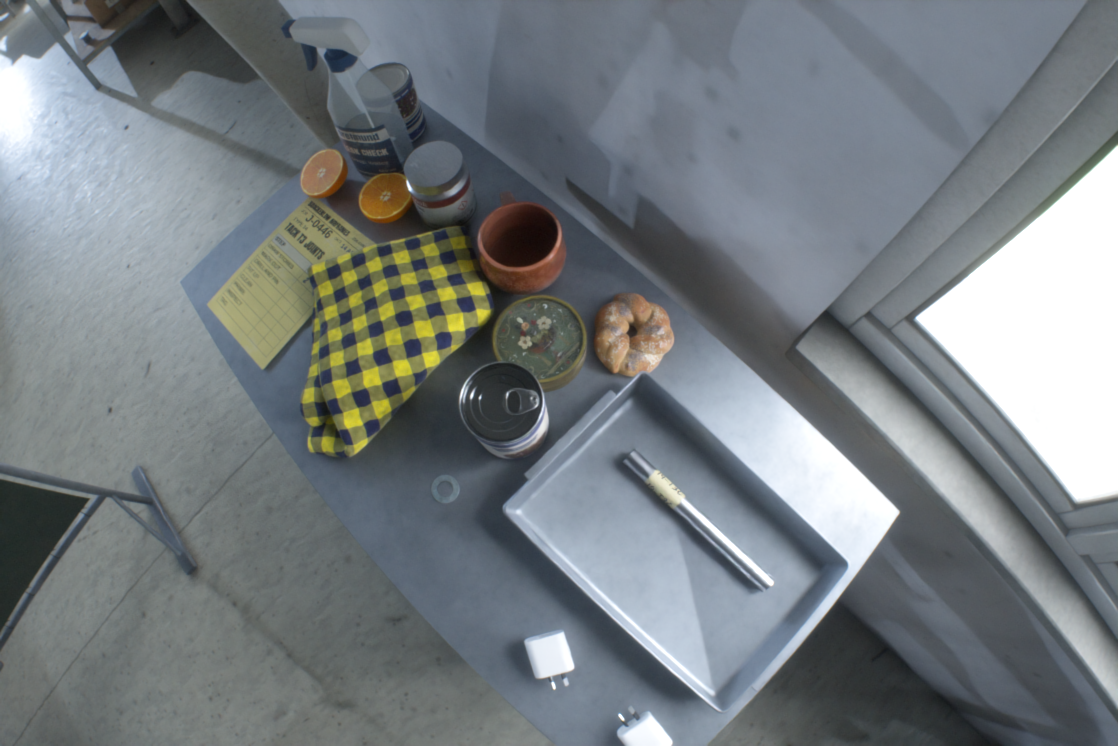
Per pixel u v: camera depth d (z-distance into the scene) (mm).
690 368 594
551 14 488
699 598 514
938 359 507
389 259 591
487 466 561
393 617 1215
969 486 527
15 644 1086
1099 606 453
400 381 549
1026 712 721
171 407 1381
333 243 647
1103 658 437
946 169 301
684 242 645
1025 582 485
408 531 539
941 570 684
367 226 655
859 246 425
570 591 521
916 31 245
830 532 535
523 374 493
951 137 280
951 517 535
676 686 487
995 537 506
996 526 510
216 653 1159
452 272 589
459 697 1154
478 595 519
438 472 559
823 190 413
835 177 392
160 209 1621
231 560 1246
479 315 578
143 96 1857
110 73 1963
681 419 557
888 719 1101
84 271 1550
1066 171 260
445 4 603
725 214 543
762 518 539
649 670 494
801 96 357
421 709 1141
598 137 610
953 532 594
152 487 1302
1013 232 335
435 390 587
